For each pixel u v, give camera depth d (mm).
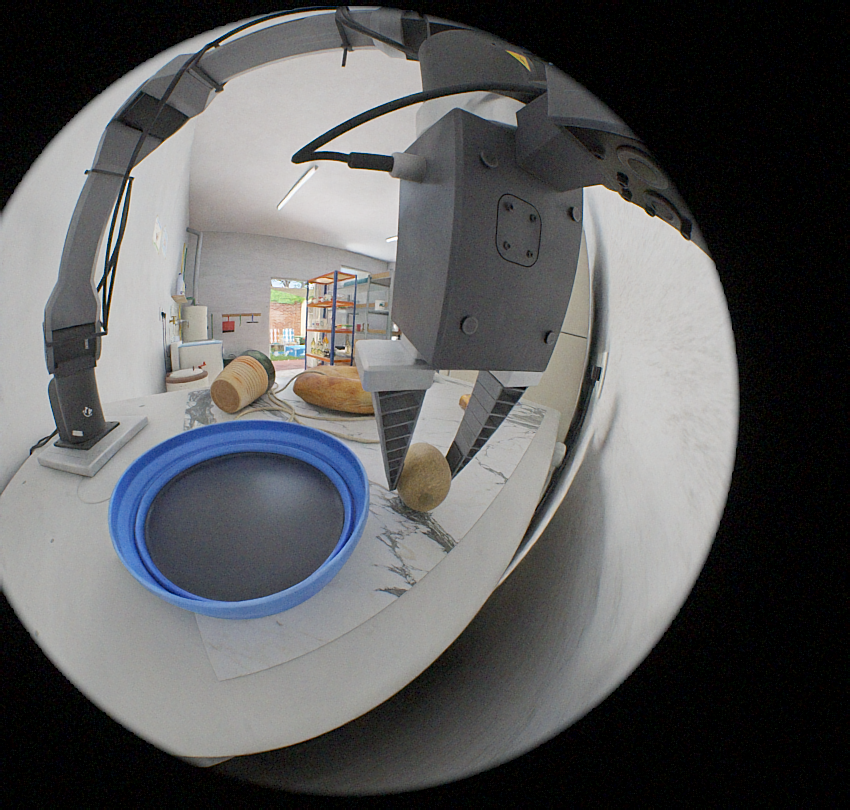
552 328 63
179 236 1802
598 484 176
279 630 66
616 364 215
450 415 348
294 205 2548
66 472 105
